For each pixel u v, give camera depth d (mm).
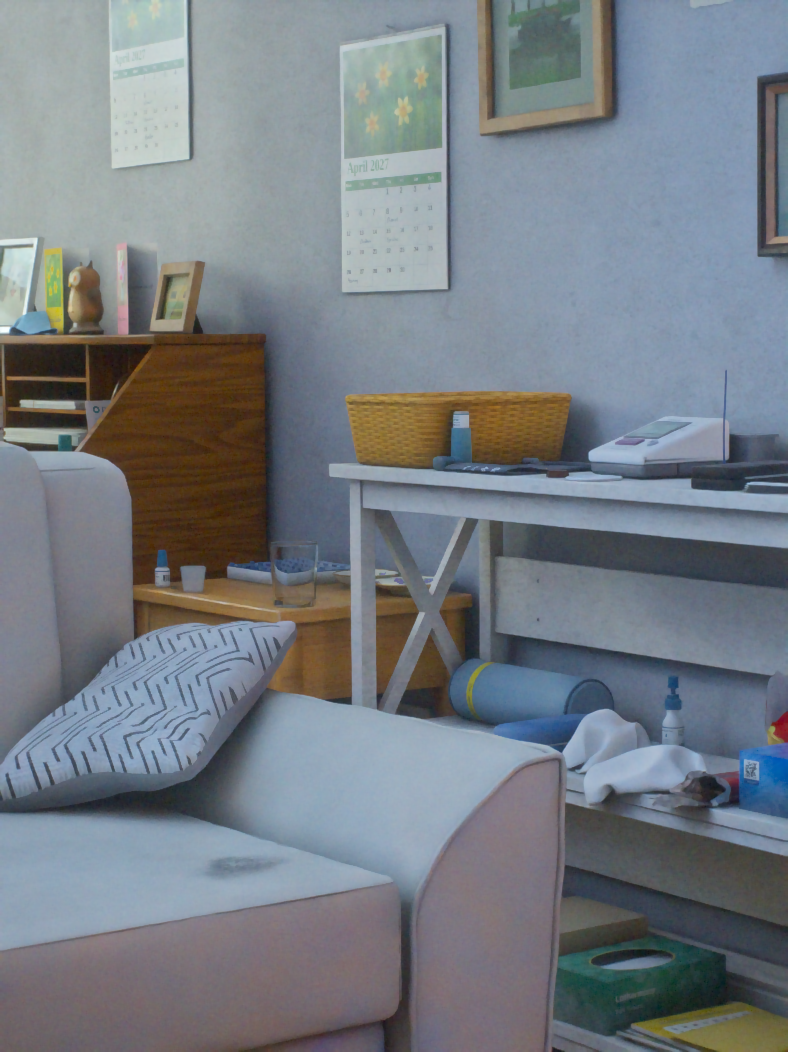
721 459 3209
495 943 2395
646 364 3482
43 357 4713
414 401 3419
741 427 3328
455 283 3847
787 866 3236
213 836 2517
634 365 3504
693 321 3395
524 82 3655
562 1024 3253
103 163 4776
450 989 2369
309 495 4231
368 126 4008
